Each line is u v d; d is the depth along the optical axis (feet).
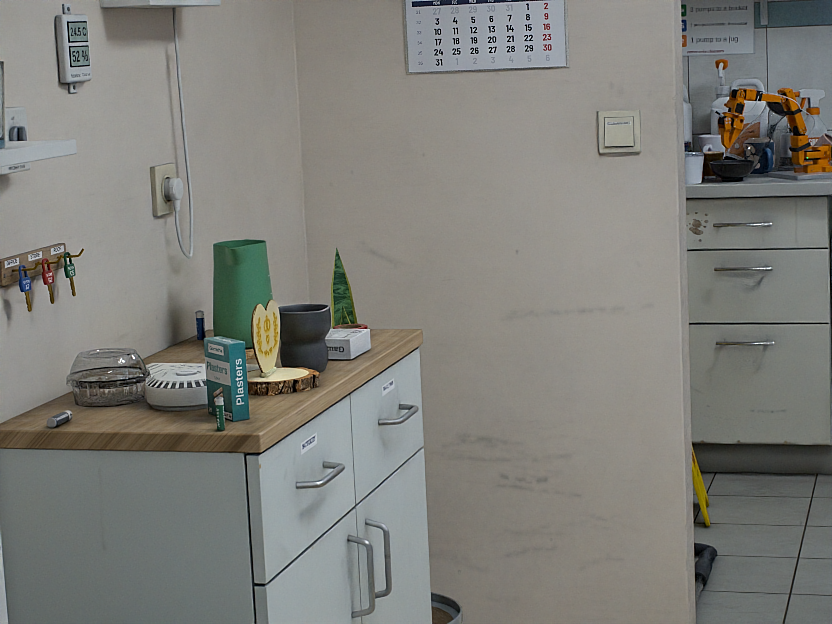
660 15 11.545
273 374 8.743
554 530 12.266
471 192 12.049
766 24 19.076
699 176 17.705
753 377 17.775
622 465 12.072
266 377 8.673
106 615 8.088
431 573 12.547
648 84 11.633
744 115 18.786
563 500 12.217
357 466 9.135
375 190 12.220
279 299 11.919
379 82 12.096
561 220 11.920
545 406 12.147
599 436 12.082
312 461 8.464
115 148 9.508
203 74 10.676
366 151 12.194
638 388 11.962
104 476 7.982
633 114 11.657
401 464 9.907
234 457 7.805
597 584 12.247
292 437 8.197
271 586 7.926
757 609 13.971
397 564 9.820
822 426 17.674
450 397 12.311
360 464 9.184
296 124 12.257
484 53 11.856
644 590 12.167
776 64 19.125
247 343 9.844
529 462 12.237
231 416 8.007
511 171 11.956
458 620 11.382
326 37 12.143
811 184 17.257
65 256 8.738
